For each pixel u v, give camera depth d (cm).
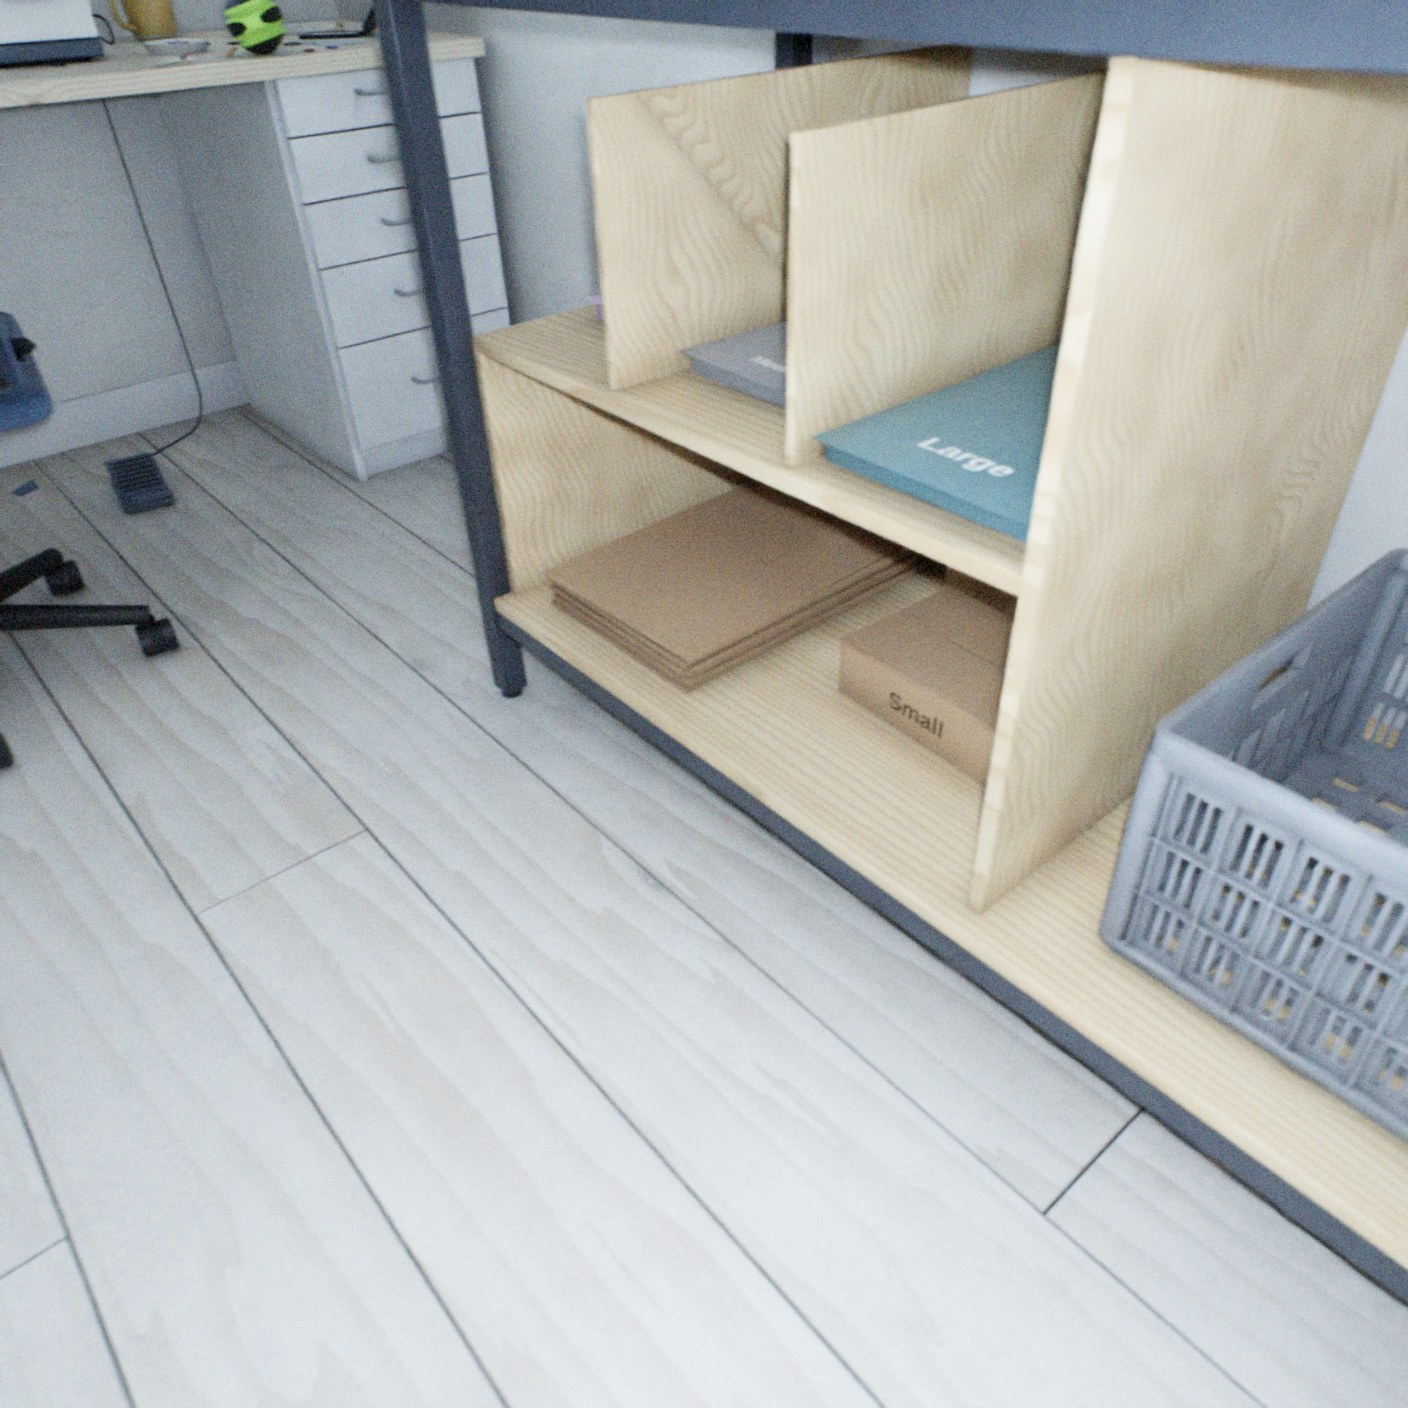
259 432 241.2
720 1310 88.4
